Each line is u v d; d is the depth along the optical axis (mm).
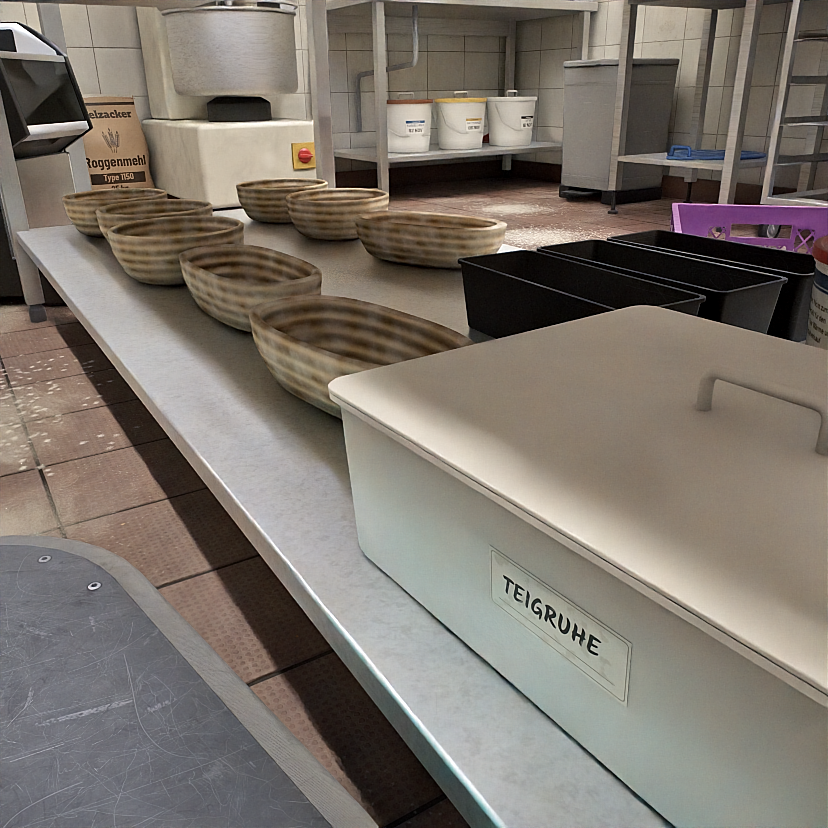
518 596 368
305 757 325
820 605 267
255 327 778
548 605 349
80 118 2083
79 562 461
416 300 1137
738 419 416
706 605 268
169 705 352
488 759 359
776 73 3149
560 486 349
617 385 466
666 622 289
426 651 428
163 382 832
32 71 1892
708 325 578
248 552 916
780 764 262
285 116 3881
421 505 424
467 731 374
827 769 246
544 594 349
